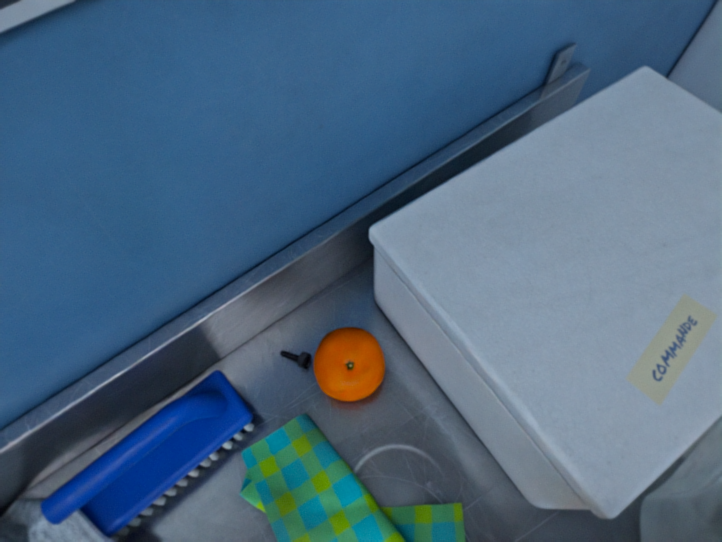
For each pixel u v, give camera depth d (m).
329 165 0.366
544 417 0.281
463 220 0.360
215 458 0.399
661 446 0.268
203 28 0.219
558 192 0.368
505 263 0.338
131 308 0.340
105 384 0.354
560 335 0.307
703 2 0.642
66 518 0.316
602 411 0.280
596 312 0.314
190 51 0.224
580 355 0.299
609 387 0.287
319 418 0.416
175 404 0.342
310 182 0.367
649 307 0.313
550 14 0.407
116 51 0.202
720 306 0.310
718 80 0.732
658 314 0.310
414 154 0.438
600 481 0.261
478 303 0.323
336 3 0.257
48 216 0.240
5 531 0.369
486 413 0.344
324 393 0.427
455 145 0.456
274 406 0.424
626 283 0.323
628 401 0.282
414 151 0.434
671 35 0.658
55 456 0.385
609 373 0.292
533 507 0.369
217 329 0.401
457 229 0.356
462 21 0.337
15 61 0.180
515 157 0.389
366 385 0.392
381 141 0.387
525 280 0.330
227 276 0.390
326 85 0.299
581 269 0.331
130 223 0.280
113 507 0.351
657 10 0.556
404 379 0.429
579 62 0.522
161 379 0.403
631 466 0.264
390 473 0.389
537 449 0.292
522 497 0.373
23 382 0.323
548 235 0.348
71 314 0.305
